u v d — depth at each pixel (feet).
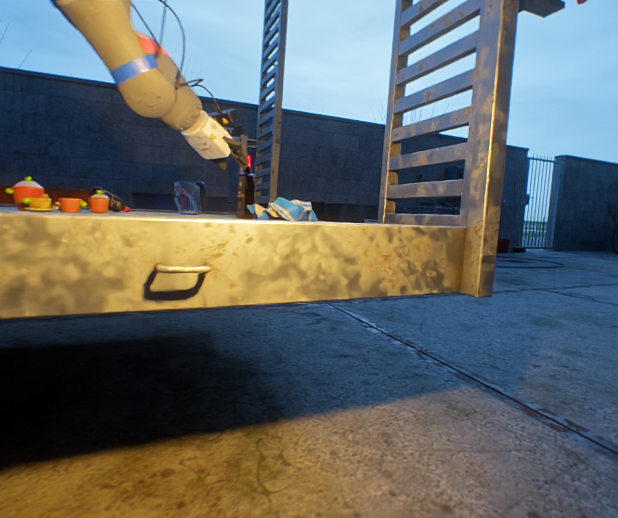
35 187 3.425
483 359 4.876
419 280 2.147
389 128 3.327
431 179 20.384
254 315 6.536
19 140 13.110
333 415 3.369
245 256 1.732
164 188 15.183
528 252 23.117
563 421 3.401
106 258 1.507
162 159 15.024
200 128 2.884
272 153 6.374
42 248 1.416
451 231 2.198
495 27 2.028
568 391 4.022
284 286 1.826
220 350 4.828
